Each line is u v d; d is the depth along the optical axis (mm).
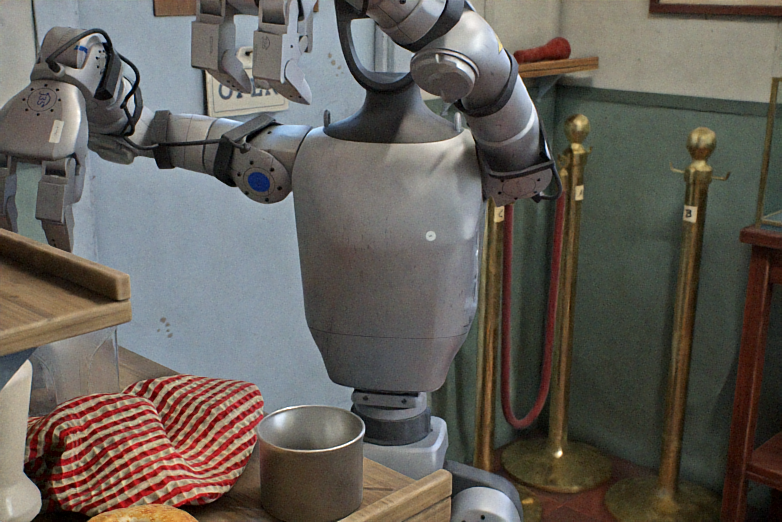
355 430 848
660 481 2478
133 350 1919
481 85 925
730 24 2307
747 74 2304
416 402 1142
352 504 819
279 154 1092
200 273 1997
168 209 1910
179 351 2000
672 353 2379
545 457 2684
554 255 2501
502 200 1088
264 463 812
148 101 1830
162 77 1840
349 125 1078
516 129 983
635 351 2671
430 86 923
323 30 2098
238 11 762
